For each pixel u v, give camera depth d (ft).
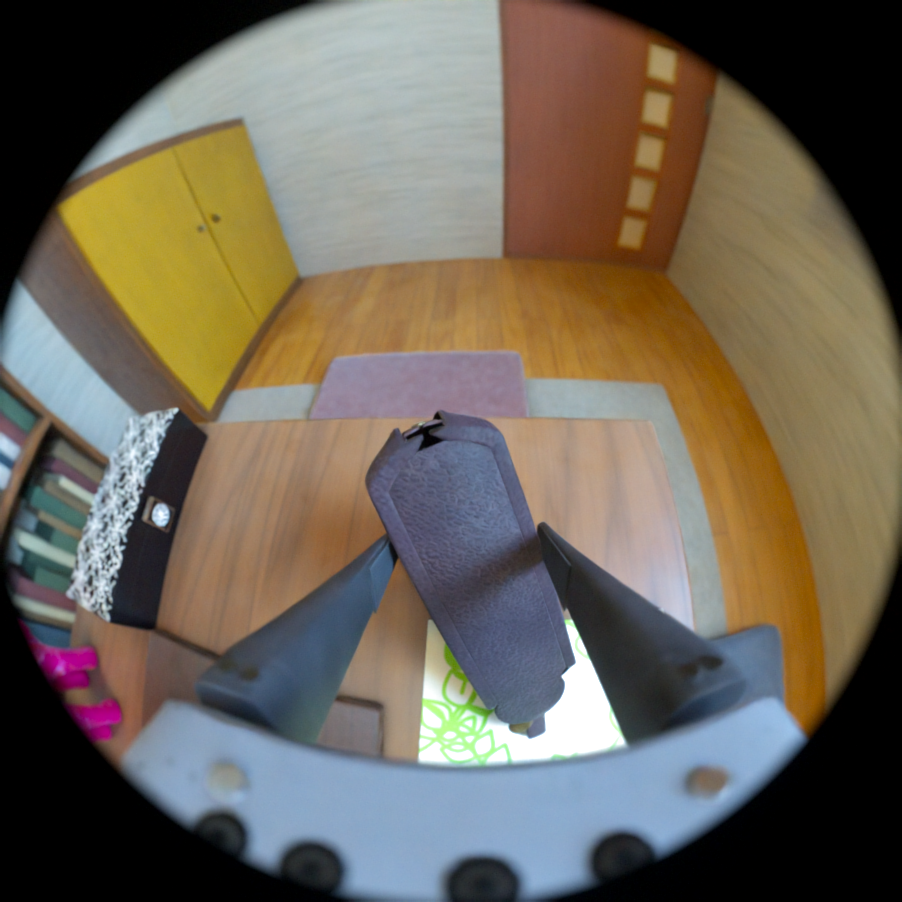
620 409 2.449
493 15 1.266
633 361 2.781
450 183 3.158
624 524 0.813
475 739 0.553
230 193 2.276
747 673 1.076
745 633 1.260
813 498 1.571
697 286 3.110
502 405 2.277
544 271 3.786
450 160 2.890
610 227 3.511
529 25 1.371
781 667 1.015
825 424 1.457
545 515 0.854
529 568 0.474
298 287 4.140
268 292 3.379
